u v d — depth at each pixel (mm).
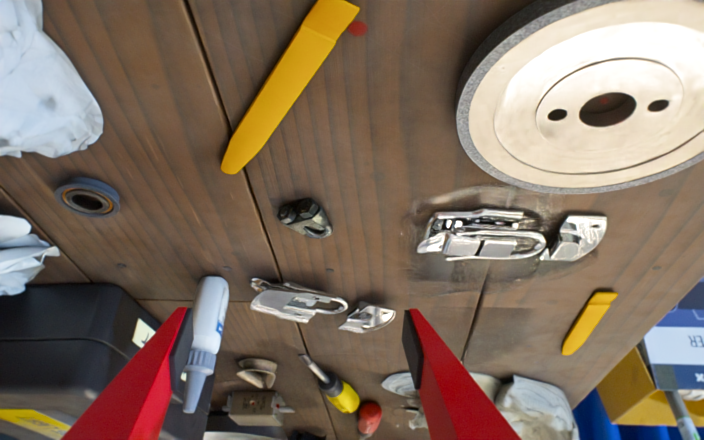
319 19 224
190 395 376
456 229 333
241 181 321
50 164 315
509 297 431
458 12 223
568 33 215
